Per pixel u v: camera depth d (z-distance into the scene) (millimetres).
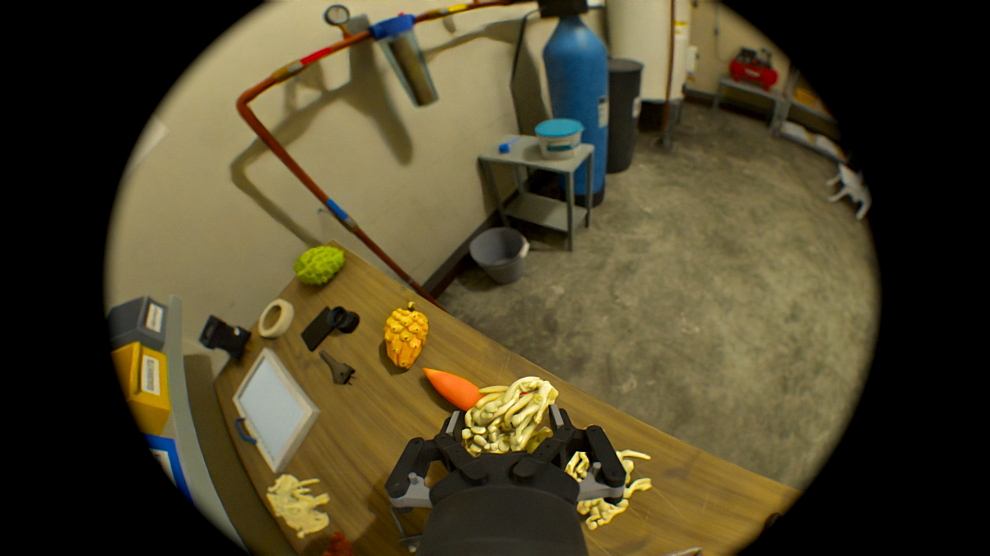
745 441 740
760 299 1045
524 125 1399
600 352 1159
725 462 222
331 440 366
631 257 1390
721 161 1643
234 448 386
